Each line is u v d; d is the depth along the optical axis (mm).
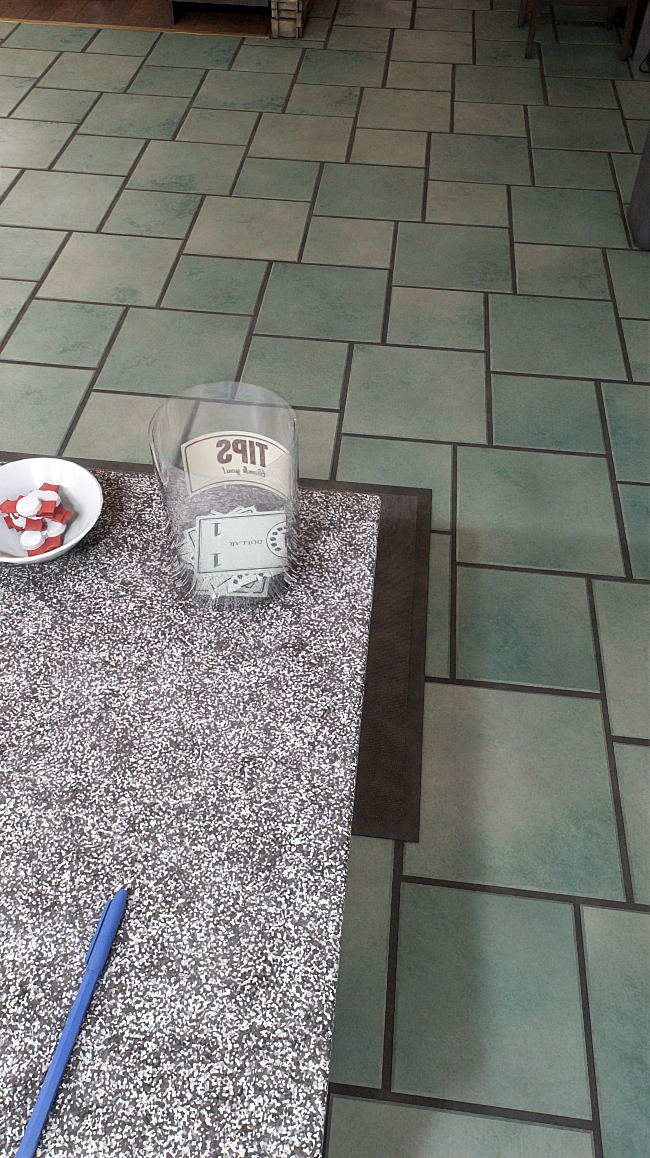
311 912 531
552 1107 1277
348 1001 1365
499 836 1547
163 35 4172
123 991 501
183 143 3406
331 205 3091
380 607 1880
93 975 499
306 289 2727
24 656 654
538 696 1742
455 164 3316
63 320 2596
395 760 1636
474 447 2241
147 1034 486
